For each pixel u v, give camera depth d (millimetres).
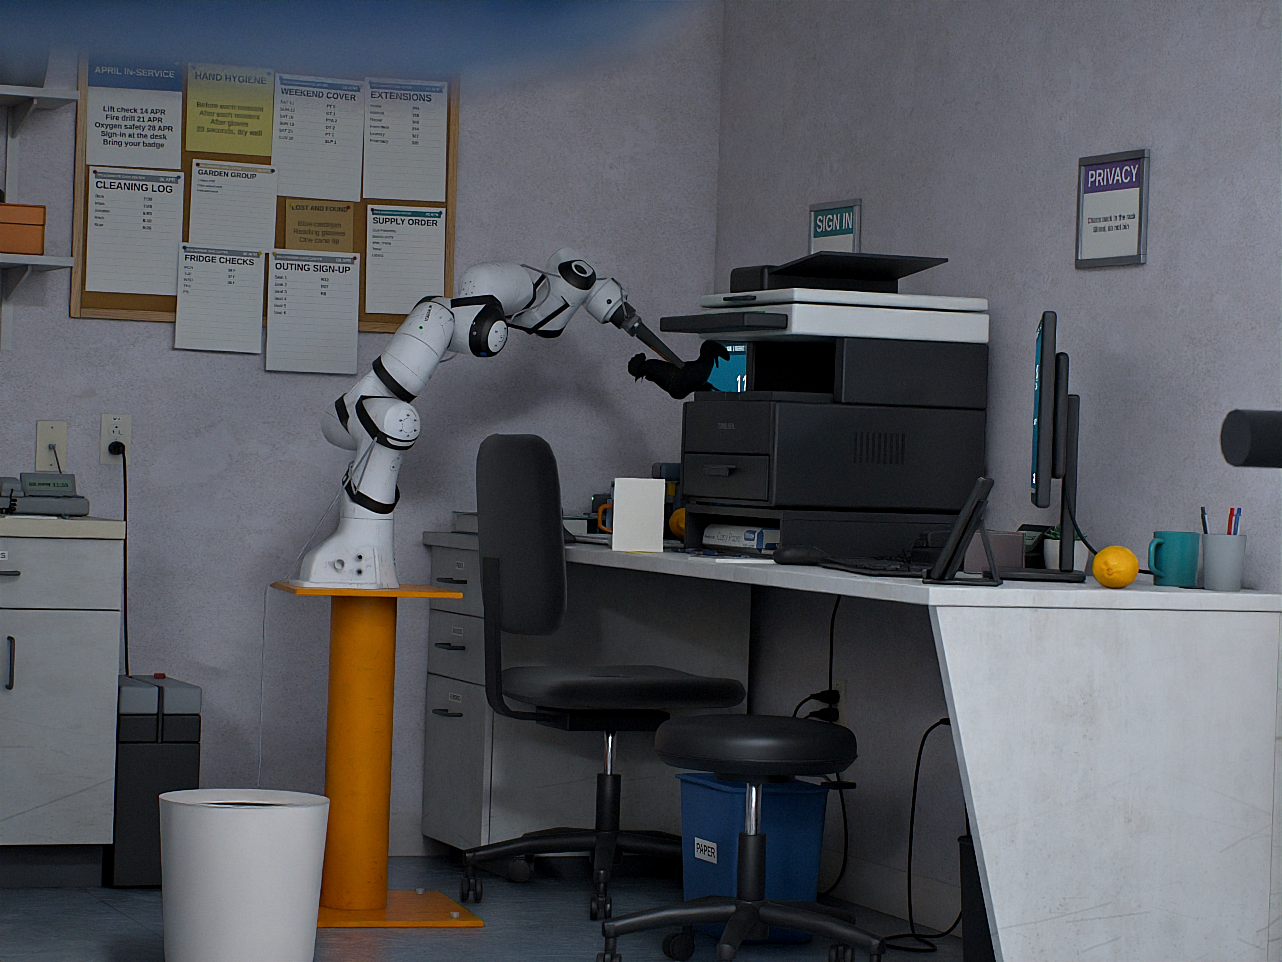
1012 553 6033
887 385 6464
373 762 6725
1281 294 5704
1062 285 6415
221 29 168
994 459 6651
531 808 7394
